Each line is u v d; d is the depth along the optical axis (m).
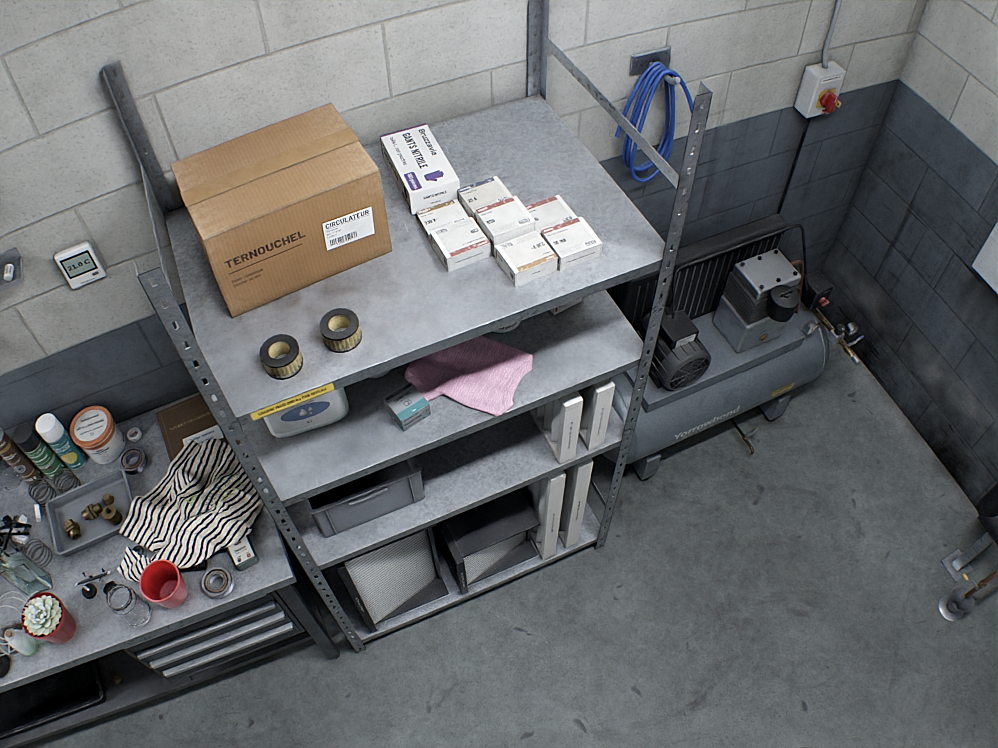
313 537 2.027
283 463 1.720
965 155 2.320
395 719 2.486
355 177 1.413
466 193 1.640
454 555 2.407
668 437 2.678
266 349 1.419
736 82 2.167
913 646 2.545
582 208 1.664
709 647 2.593
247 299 1.499
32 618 1.701
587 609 2.688
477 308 1.514
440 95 1.795
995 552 2.724
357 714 2.496
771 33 2.063
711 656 2.575
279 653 2.615
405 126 1.823
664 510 2.892
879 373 3.163
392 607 2.557
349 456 1.727
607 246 1.600
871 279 3.008
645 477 2.926
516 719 2.479
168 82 1.468
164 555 1.878
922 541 2.772
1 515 1.988
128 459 2.077
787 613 2.647
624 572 2.761
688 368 2.493
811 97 2.251
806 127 2.406
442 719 2.484
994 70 2.069
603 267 1.567
